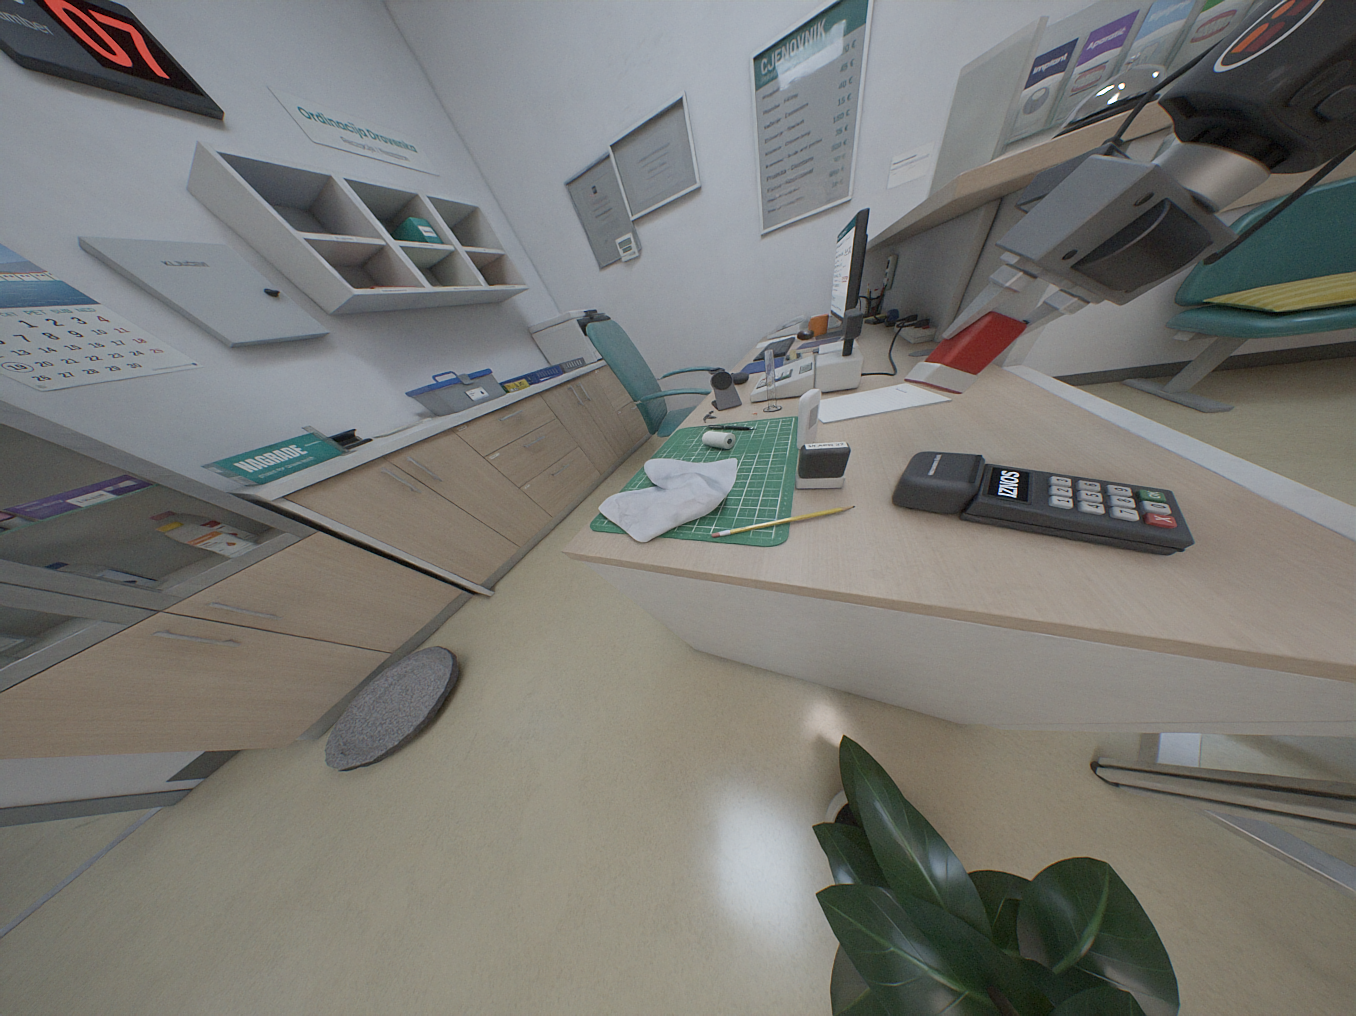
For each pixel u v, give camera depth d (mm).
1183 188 157
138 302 796
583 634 1022
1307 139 134
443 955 517
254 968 561
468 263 1304
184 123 841
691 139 1249
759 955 443
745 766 627
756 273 1585
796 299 1629
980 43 931
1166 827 448
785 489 378
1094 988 187
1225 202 160
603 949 482
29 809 708
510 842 619
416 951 529
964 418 419
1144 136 325
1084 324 1382
